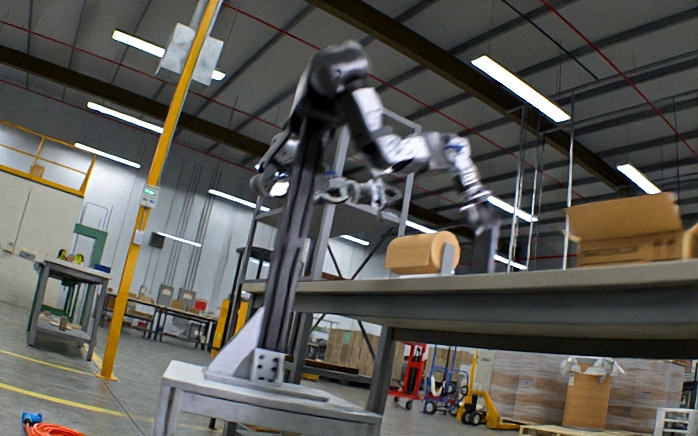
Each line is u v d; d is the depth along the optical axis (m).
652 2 7.770
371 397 2.439
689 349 1.248
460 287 1.082
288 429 0.891
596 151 13.932
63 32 12.504
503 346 1.842
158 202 18.726
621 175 14.526
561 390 6.603
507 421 6.518
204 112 16.629
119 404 2.835
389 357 2.368
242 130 17.598
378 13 9.878
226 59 13.067
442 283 1.131
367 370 11.163
